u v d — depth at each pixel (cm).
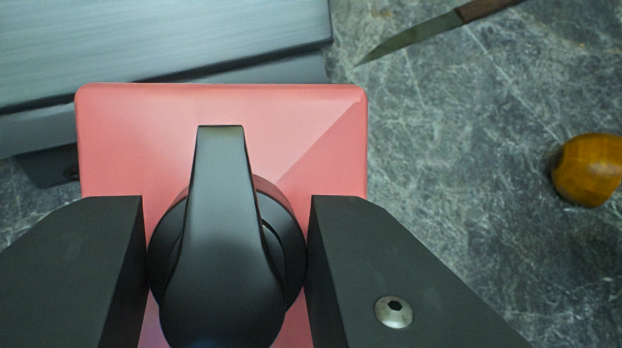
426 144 42.1
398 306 8.0
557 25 48.7
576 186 37.2
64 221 9.4
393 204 39.5
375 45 46.4
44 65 29.7
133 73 31.1
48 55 29.6
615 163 36.0
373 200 39.5
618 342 36.0
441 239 38.4
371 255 9.2
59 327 7.3
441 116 43.4
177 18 30.8
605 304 37.1
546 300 36.9
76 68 30.2
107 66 30.6
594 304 37.0
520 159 42.0
